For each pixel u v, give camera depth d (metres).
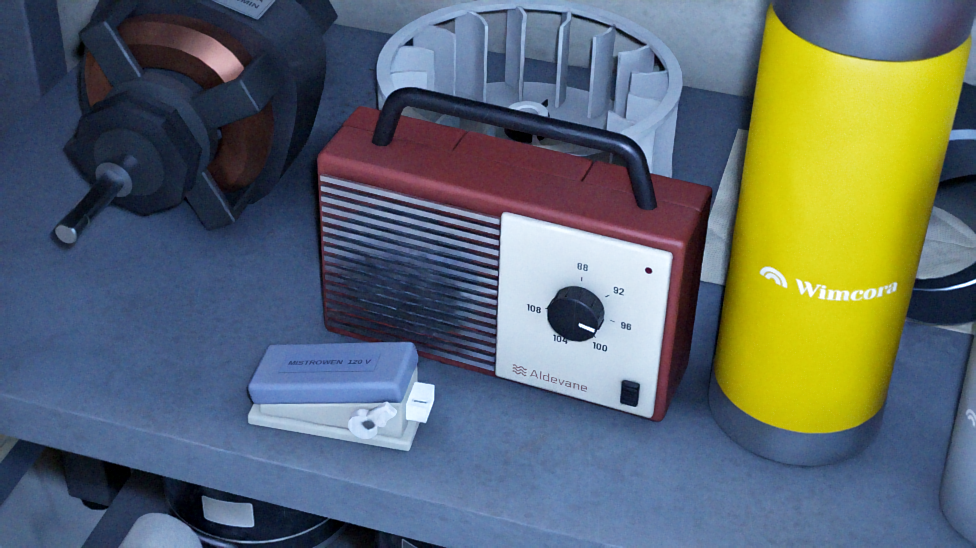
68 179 0.952
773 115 0.675
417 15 1.111
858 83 0.639
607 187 0.758
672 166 0.981
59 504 1.445
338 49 1.086
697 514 0.744
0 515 1.432
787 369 0.737
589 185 0.758
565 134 0.735
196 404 0.796
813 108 0.655
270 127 0.885
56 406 0.792
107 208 0.929
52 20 1.156
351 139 0.784
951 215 0.944
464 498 0.749
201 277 0.879
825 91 0.647
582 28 1.077
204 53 0.850
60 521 1.429
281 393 0.767
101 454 0.801
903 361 0.838
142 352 0.826
